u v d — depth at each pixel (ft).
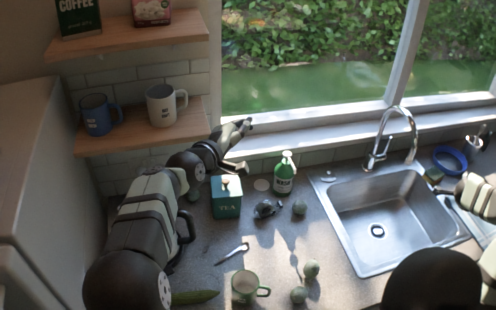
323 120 4.456
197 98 3.423
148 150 3.777
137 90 3.267
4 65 2.702
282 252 3.601
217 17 3.234
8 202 1.724
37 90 2.625
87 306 0.966
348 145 4.518
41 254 1.898
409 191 4.762
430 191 4.329
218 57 3.526
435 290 0.750
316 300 3.176
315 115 4.396
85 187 3.352
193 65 3.246
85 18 2.298
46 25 2.609
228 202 3.731
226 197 3.664
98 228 3.613
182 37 2.380
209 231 3.783
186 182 1.835
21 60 2.732
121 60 3.038
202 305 3.120
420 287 0.774
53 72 2.912
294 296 3.052
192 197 3.960
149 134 2.989
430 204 4.336
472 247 3.565
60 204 2.472
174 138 2.958
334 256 3.562
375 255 4.184
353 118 4.565
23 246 1.664
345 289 3.260
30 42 2.656
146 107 3.293
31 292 1.624
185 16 2.672
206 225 3.843
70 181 2.848
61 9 2.180
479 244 3.583
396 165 4.637
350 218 4.644
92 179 3.865
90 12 2.285
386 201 4.878
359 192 4.596
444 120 4.741
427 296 0.754
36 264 1.788
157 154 3.843
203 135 3.006
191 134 3.002
